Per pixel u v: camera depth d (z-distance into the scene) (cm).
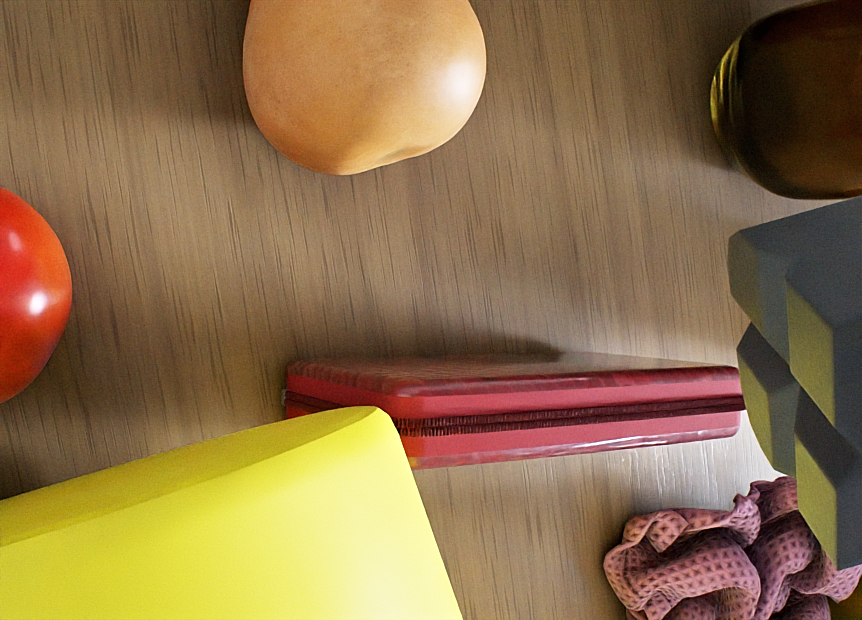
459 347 33.3
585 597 36.6
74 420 26.8
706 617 37.0
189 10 28.1
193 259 28.5
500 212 34.0
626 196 37.0
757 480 38.7
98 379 27.1
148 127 27.7
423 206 32.4
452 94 25.4
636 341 37.4
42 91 26.0
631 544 36.0
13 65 25.6
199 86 28.4
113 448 27.4
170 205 28.1
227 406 29.2
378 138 25.4
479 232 33.6
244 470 14.7
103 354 27.2
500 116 33.9
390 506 17.2
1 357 21.4
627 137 36.9
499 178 33.9
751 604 36.3
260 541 14.3
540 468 35.2
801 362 5.6
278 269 29.9
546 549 35.5
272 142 26.8
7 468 25.8
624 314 37.1
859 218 5.9
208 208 28.7
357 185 31.2
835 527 5.6
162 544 13.4
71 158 26.5
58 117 26.3
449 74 25.0
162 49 27.8
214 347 28.9
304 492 15.2
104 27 26.9
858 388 5.1
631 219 37.1
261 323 29.6
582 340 36.0
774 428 6.5
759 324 6.2
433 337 32.8
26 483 26.1
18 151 25.8
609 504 37.0
